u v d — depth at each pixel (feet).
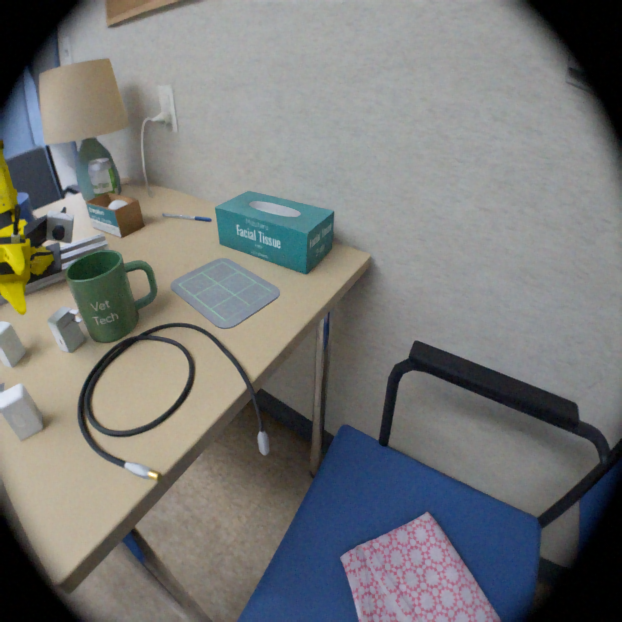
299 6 1.737
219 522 3.082
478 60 1.377
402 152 1.801
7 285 1.126
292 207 2.073
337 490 1.869
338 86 1.839
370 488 1.877
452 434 2.491
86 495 0.903
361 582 1.446
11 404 0.945
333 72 1.817
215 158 2.707
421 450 2.782
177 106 2.697
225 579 2.693
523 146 1.428
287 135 2.197
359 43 1.657
